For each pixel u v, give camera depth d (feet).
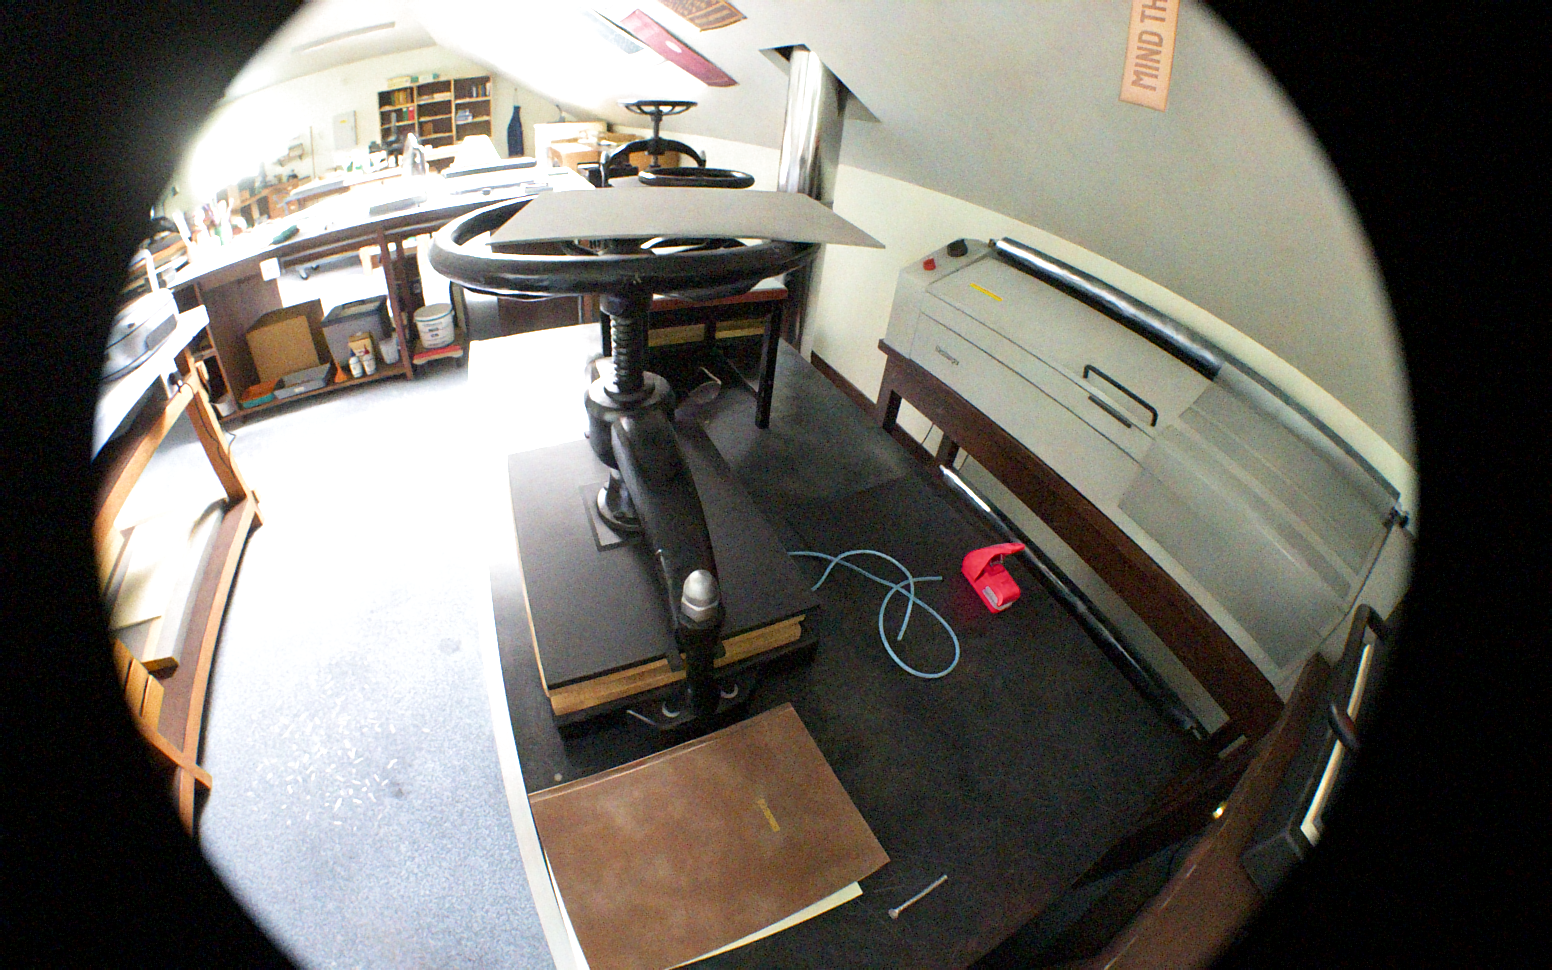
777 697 2.050
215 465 4.002
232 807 2.370
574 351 4.261
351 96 16.670
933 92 3.263
